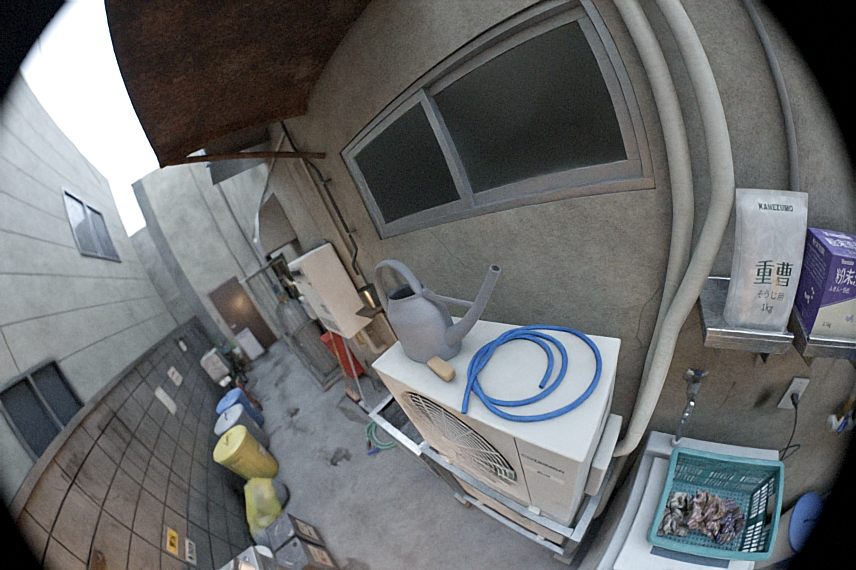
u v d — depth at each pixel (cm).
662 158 28.0
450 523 121.1
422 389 60.5
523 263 65.9
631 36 17.7
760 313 16.2
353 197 104.1
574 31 26.2
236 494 165.2
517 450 43.7
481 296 47.2
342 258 150.1
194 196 435.3
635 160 34.9
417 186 79.8
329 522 144.1
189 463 136.4
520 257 65.5
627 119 31.2
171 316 427.8
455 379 58.8
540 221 55.3
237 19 25.9
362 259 132.0
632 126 31.3
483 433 49.6
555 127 43.5
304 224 164.3
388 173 85.0
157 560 38.5
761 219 12.7
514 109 46.9
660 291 40.9
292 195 151.2
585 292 56.4
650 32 13.3
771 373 19.4
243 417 231.7
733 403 30.6
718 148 15.1
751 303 17.5
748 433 25.8
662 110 21.0
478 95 50.0
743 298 18.8
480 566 90.1
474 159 62.8
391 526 130.8
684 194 25.4
